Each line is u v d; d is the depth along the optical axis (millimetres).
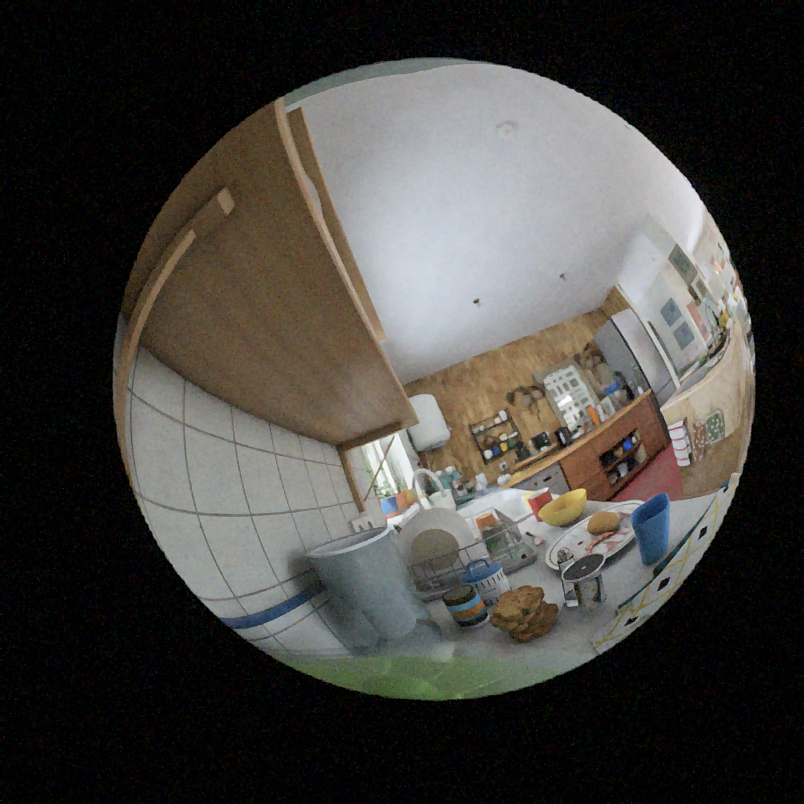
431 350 2860
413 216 1277
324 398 383
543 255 2008
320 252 168
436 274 1816
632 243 2153
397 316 2093
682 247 1339
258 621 83
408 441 2621
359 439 651
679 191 874
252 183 84
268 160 75
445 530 511
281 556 226
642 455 2298
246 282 152
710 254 2022
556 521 521
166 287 91
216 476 190
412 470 1937
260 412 332
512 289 2359
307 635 133
